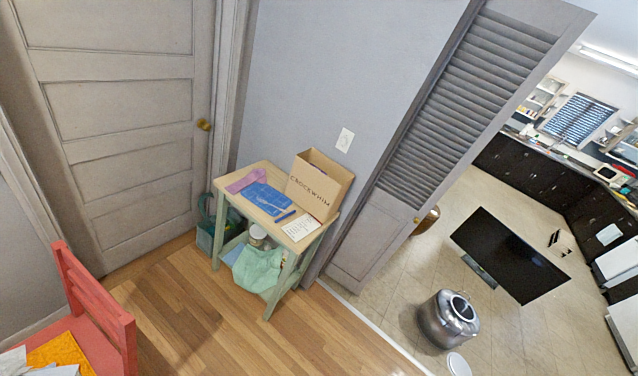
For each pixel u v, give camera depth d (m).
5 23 0.699
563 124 5.053
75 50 0.846
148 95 1.130
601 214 4.152
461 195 4.216
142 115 1.159
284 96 1.316
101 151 1.095
